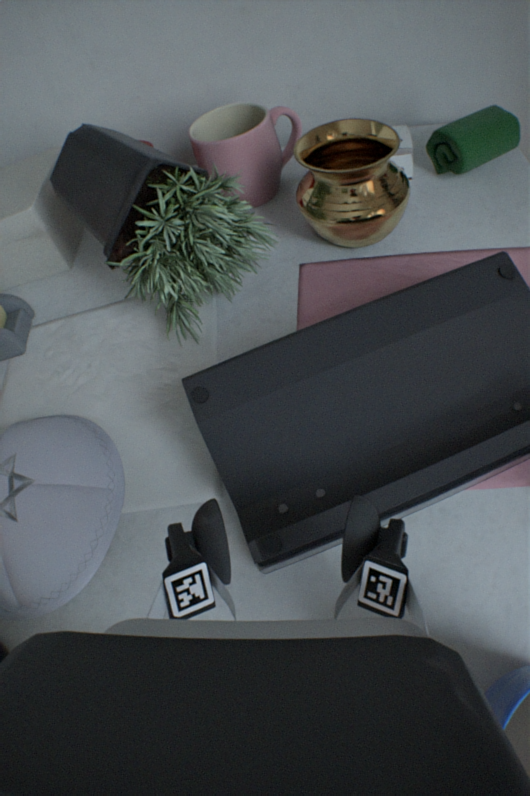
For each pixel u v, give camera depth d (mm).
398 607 184
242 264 395
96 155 366
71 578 326
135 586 324
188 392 314
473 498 305
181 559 193
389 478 308
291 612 295
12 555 319
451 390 314
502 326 309
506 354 312
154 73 497
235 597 307
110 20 440
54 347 465
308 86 515
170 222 358
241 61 489
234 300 440
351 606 289
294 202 497
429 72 491
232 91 520
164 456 372
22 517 327
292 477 318
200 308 444
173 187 364
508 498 299
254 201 493
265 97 527
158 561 330
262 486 318
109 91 512
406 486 285
